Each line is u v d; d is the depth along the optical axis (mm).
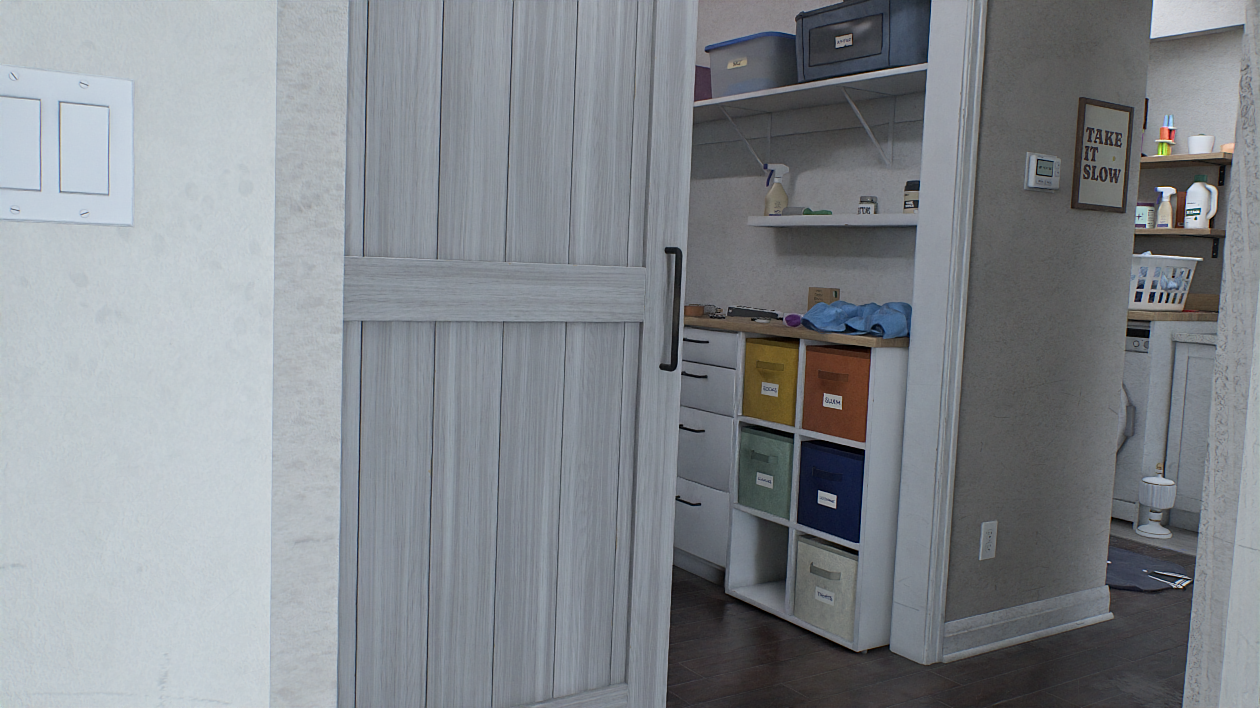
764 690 2847
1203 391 4772
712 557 3700
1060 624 3427
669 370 2348
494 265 2127
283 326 904
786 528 3752
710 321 3668
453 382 2121
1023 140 3107
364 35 1953
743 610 3502
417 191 2040
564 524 2299
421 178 2042
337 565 952
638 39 2283
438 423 2111
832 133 3786
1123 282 3460
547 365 2237
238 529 900
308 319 916
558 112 2192
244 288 883
